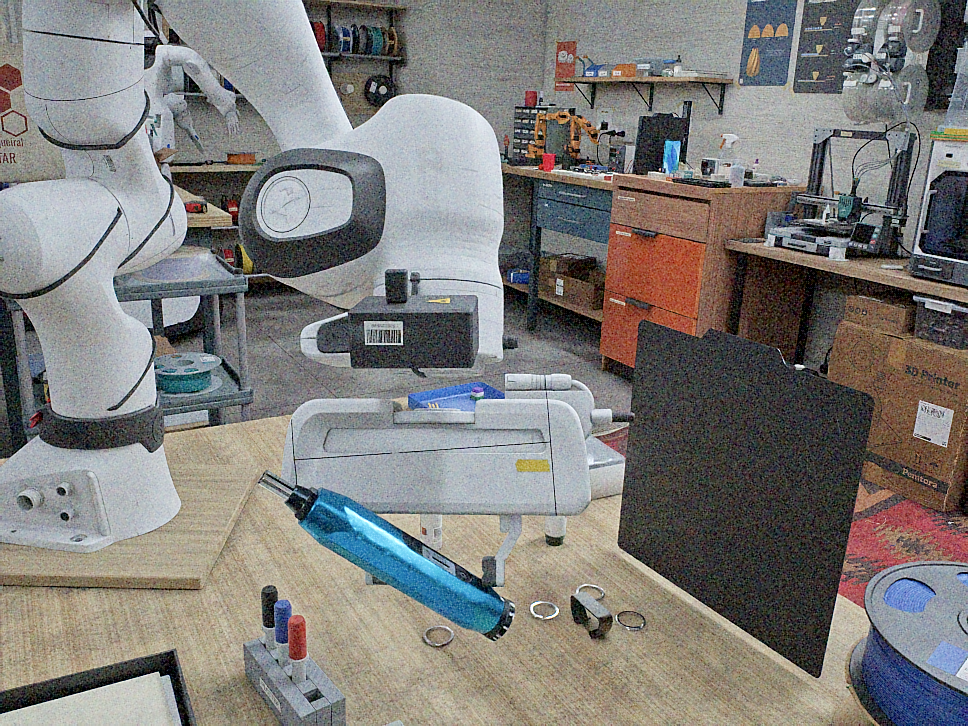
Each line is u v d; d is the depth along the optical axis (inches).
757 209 135.50
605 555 37.14
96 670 26.75
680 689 28.65
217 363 89.85
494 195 21.24
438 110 20.82
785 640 29.99
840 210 123.55
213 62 25.22
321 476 20.91
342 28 201.38
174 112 177.55
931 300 104.06
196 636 30.50
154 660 27.62
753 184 133.39
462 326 16.87
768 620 30.55
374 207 20.54
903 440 109.59
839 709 27.72
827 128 127.71
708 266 133.55
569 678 29.03
